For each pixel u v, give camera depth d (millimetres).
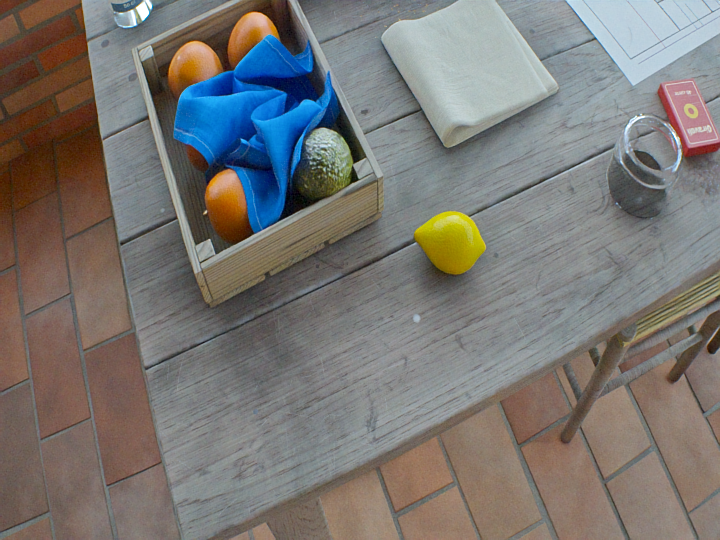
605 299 725
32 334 1577
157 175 822
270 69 795
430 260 732
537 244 759
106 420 1478
